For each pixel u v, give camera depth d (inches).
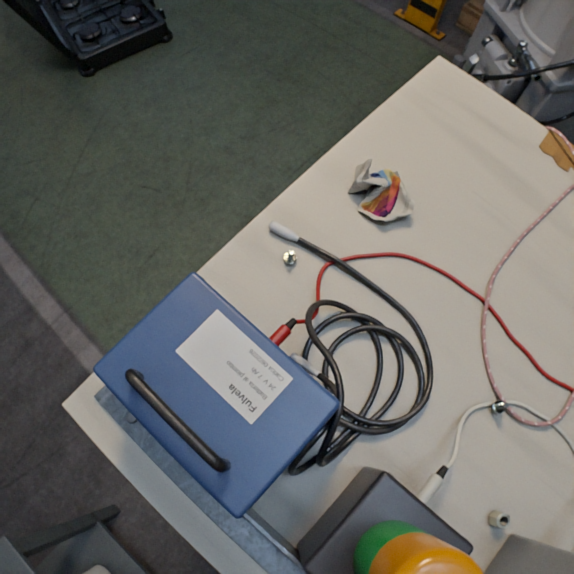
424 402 13.94
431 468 13.58
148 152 59.63
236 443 10.08
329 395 10.55
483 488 13.34
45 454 44.98
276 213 16.80
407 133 18.47
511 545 12.16
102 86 64.43
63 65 66.39
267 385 10.58
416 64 67.78
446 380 14.64
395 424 13.67
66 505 43.14
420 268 16.13
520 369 14.81
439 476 11.87
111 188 57.39
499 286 15.96
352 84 65.34
